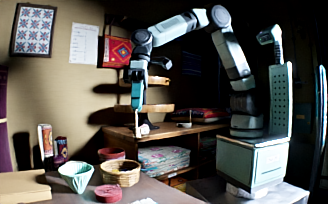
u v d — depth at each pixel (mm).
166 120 1754
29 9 940
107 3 1328
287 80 653
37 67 1029
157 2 1652
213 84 1888
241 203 634
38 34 1006
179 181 1305
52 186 555
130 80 551
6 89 823
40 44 1023
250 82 718
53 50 1093
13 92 930
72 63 1189
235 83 747
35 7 962
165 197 547
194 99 2001
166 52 1739
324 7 5452
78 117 1231
